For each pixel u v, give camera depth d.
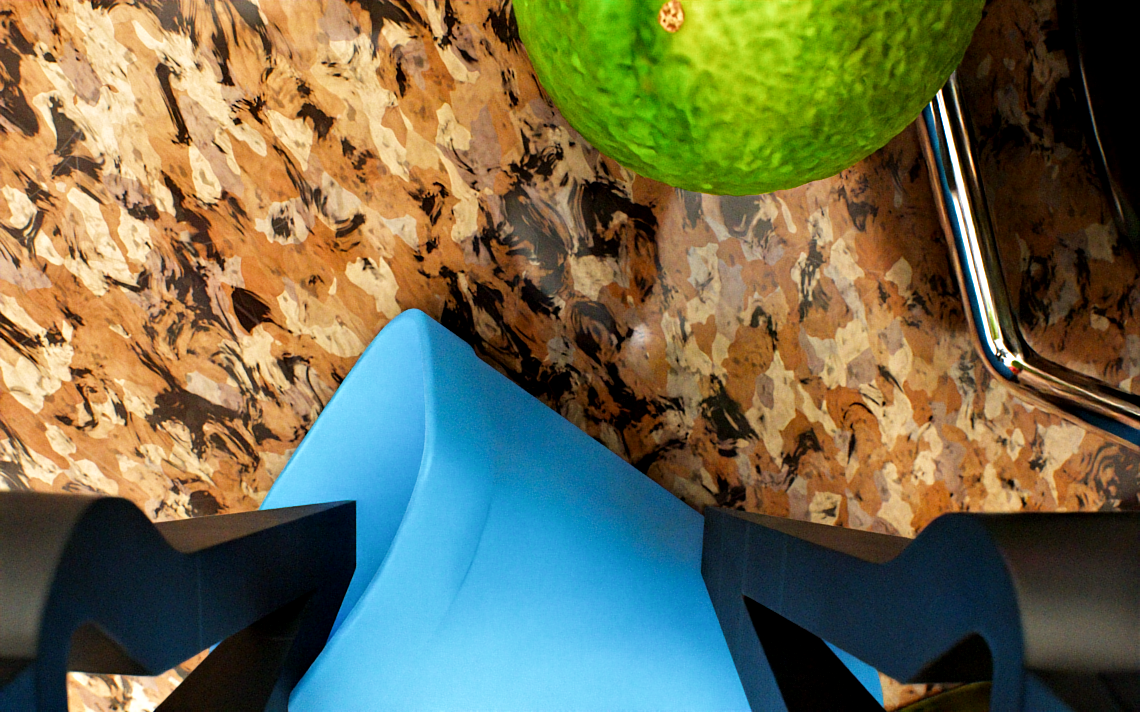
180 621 0.085
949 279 0.170
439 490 0.113
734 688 0.140
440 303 0.162
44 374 0.159
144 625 0.078
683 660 0.135
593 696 0.128
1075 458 0.191
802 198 0.161
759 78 0.096
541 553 0.122
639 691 0.131
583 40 0.100
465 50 0.144
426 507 0.111
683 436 0.179
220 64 0.141
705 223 0.161
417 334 0.155
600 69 0.101
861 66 0.097
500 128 0.150
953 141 0.146
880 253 0.167
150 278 0.154
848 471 0.186
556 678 0.124
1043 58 0.155
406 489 0.175
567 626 0.123
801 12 0.092
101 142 0.144
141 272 0.154
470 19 0.142
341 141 0.148
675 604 0.136
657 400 0.175
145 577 0.078
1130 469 0.194
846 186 0.160
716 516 0.137
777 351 0.173
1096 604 0.068
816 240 0.164
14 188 0.146
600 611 0.126
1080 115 0.159
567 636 0.123
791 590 0.109
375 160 0.150
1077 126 0.160
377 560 0.178
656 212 0.159
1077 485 0.194
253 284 0.157
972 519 0.074
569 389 0.172
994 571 0.071
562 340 0.167
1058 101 0.158
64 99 0.141
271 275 0.156
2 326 0.155
